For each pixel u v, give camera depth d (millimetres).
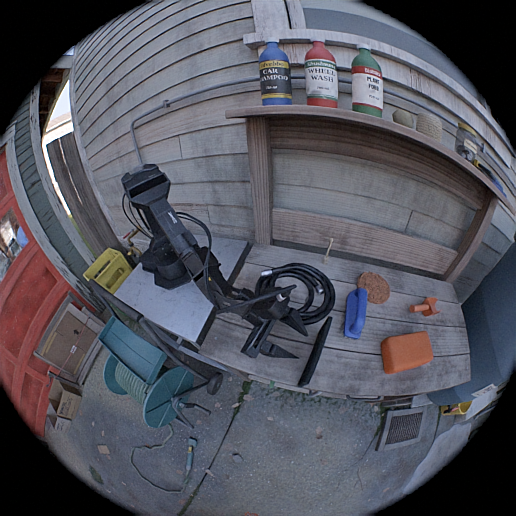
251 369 358
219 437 690
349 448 519
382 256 557
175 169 679
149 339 1216
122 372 566
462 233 358
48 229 719
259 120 366
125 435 559
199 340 476
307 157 492
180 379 668
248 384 971
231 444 654
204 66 311
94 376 873
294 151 485
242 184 647
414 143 258
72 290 1096
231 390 943
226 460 558
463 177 208
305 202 608
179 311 530
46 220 680
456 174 223
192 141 559
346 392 286
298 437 665
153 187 312
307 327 425
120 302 426
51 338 643
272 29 157
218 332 434
